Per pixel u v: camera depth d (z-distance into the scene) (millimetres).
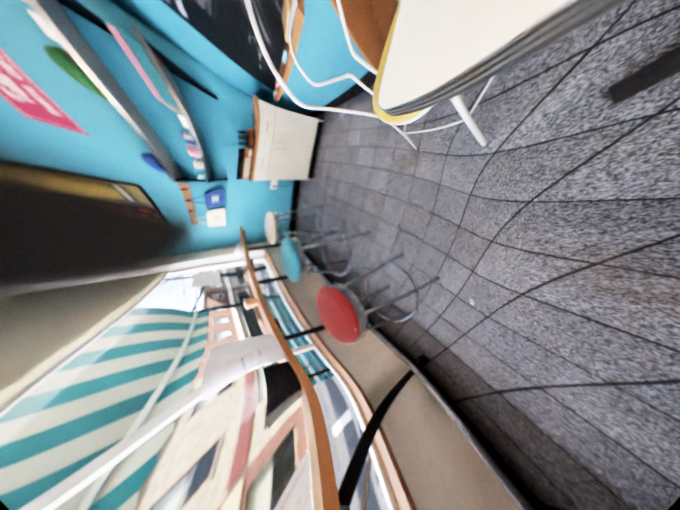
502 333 662
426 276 1029
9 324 1165
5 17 1084
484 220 657
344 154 1508
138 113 1252
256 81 1258
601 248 491
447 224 853
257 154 1509
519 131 557
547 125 526
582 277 514
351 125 1318
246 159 1504
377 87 548
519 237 573
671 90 445
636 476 580
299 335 1179
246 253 1508
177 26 1111
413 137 875
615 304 500
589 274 507
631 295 486
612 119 476
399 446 738
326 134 1683
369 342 1293
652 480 565
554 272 539
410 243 1112
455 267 837
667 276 461
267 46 962
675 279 457
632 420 549
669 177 445
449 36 182
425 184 920
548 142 523
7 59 1119
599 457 613
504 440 784
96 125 1255
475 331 740
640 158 458
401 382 866
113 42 1185
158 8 1066
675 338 476
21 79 1146
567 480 685
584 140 493
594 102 490
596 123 486
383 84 247
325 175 1843
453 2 182
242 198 2090
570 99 509
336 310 731
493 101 600
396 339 1292
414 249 1091
